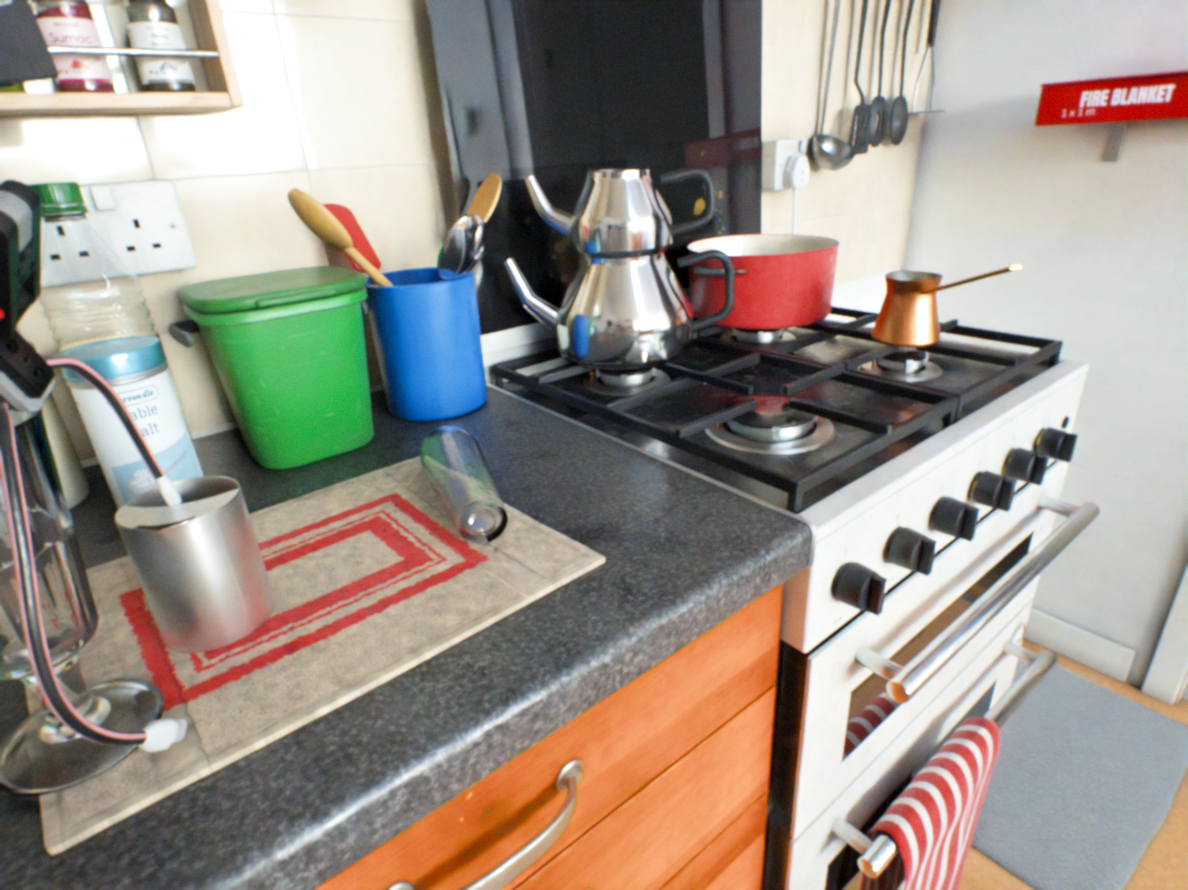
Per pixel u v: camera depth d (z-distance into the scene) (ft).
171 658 1.366
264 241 2.491
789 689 2.089
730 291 2.815
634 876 1.830
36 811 1.070
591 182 2.609
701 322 2.876
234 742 1.159
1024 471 2.454
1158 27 3.887
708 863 2.097
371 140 2.624
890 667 2.021
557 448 2.256
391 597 1.518
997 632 3.073
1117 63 4.073
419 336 2.395
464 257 2.290
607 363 2.689
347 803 1.059
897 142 4.695
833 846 2.498
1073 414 2.901
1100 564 4.976
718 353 3.325
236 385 2.069
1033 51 4.375
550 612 1.460
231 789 1.088
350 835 1.065
